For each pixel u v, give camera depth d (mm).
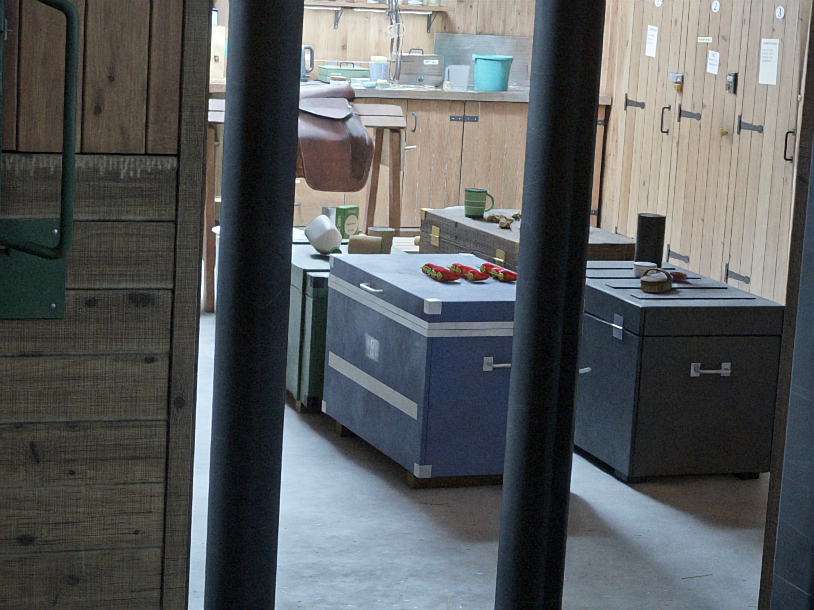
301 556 5674
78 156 4046
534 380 525
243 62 485
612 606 5394
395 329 6529
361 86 11561
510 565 536
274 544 511
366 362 6777
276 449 505
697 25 9733
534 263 522
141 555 4242
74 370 4122
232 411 499
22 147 4003
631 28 10389
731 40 9427
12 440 4104
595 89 516
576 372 530
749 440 6737
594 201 12060
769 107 9110
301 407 7395
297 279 7434
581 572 5677
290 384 7527
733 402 6691
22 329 4069
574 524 6156
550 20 511
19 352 4075
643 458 6621
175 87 4087
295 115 493
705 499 6534
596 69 515
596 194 12056
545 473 529
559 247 519
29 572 4165
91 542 4198
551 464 529
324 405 7166
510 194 11867
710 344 6624
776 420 4865
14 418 4097
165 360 4184
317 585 5426
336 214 8471
